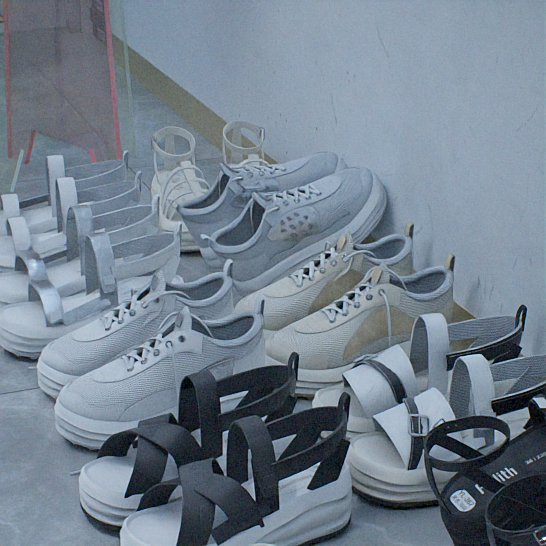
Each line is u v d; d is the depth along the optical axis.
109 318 1.594
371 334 1.602
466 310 1.684
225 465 1.372
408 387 1.469
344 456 1.309
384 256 1.787
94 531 1.340
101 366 1.514
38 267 1.786
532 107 1.472
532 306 1.533
